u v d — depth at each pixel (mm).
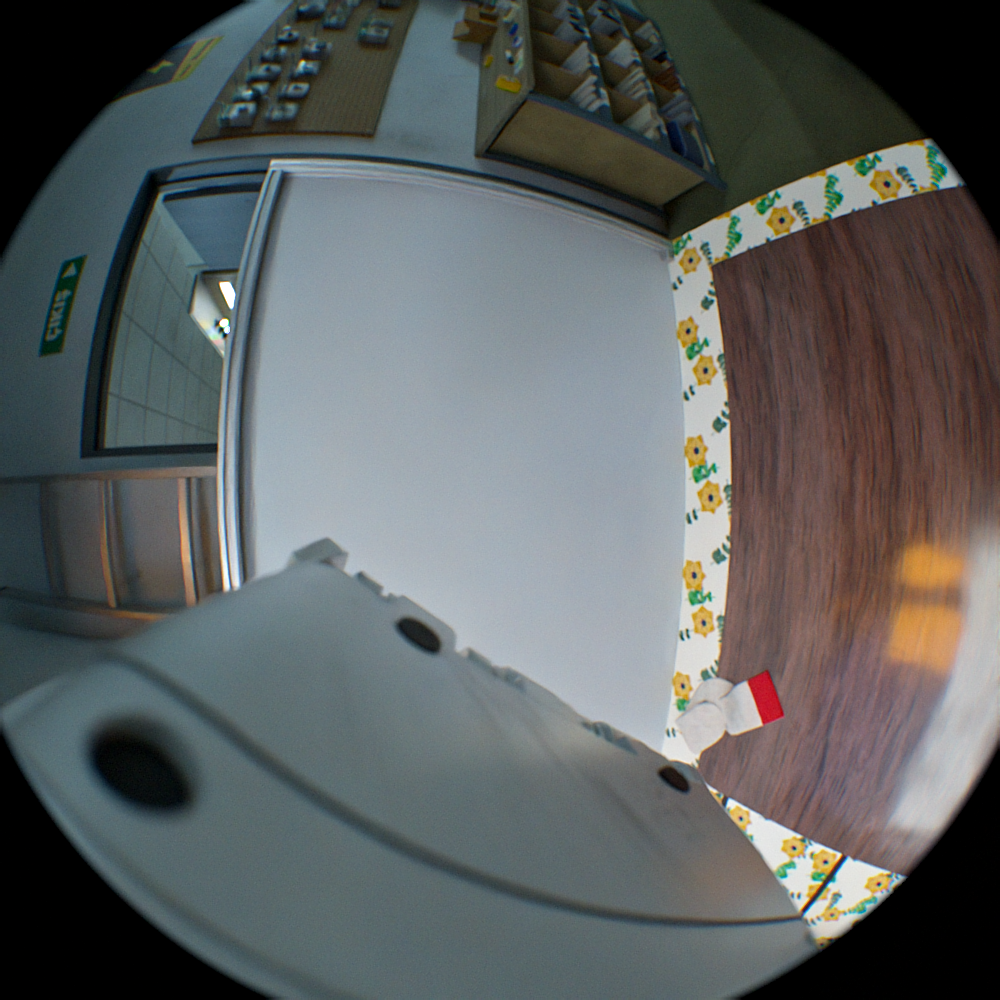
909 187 205
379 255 445
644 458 603
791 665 441
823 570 413
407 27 1006
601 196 1424
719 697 547
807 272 394
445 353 483
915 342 275
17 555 644
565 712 53
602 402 571
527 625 533
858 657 350
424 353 473
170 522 923
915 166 178
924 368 270
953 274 198
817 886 270
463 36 1032
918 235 225
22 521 660
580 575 563
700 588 607
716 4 714
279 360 408
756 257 464
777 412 474
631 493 594
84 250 676
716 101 1086
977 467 217
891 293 289
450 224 478
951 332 225
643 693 621
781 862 354
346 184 420
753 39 712
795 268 410
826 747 361
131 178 699
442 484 486
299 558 51
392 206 447
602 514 574
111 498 835
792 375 446
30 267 545
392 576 465
